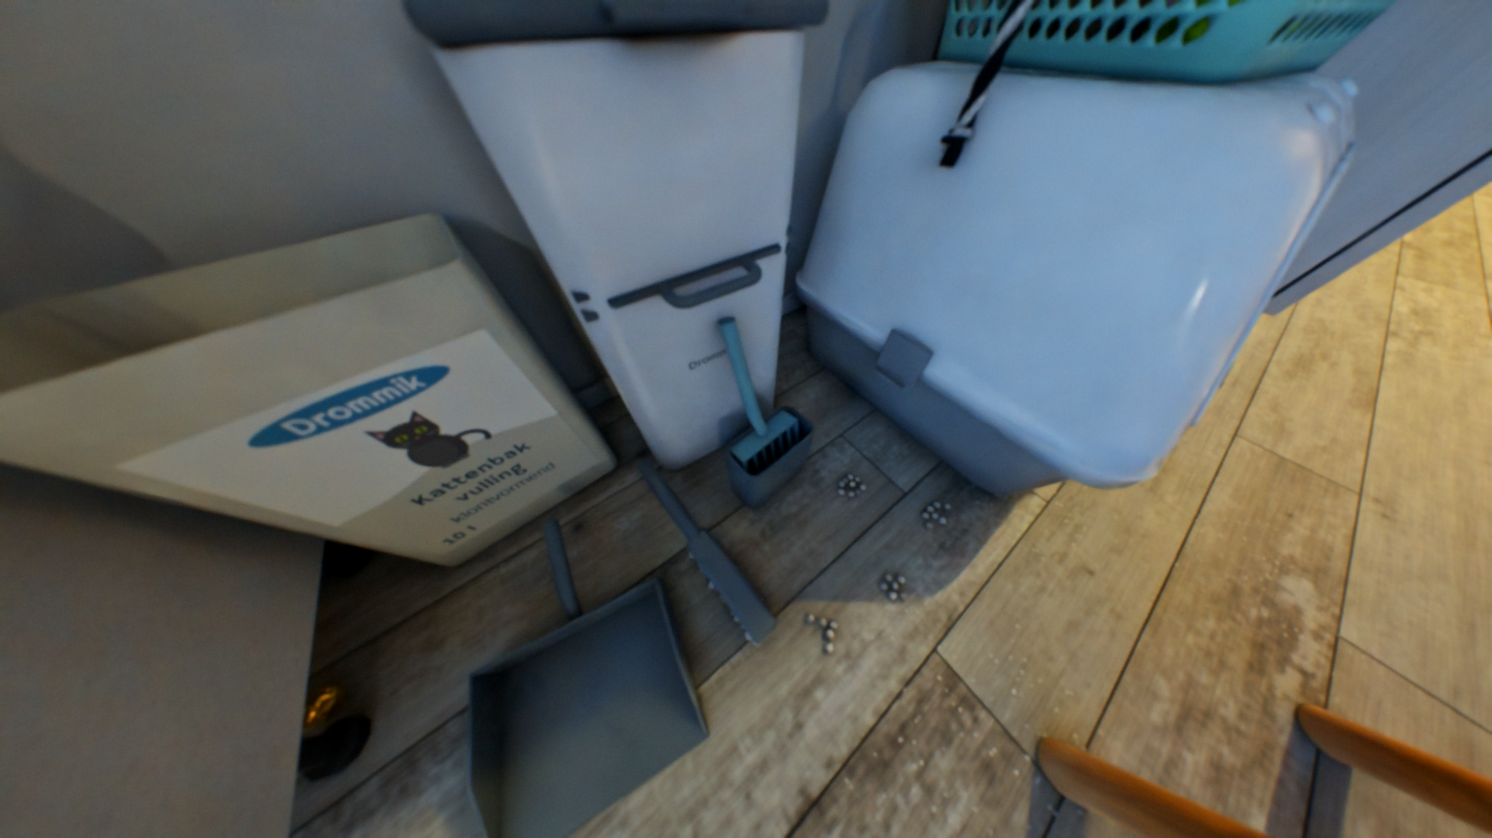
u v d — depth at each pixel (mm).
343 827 270
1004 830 263
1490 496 432
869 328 428
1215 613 354
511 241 348
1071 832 262
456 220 311
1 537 178
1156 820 223
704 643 345
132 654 196
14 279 207
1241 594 365
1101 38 248
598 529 424
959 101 271
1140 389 252
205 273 225
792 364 617
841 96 470
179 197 222
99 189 204
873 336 426
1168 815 220
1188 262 209
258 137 225
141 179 210
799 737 299
